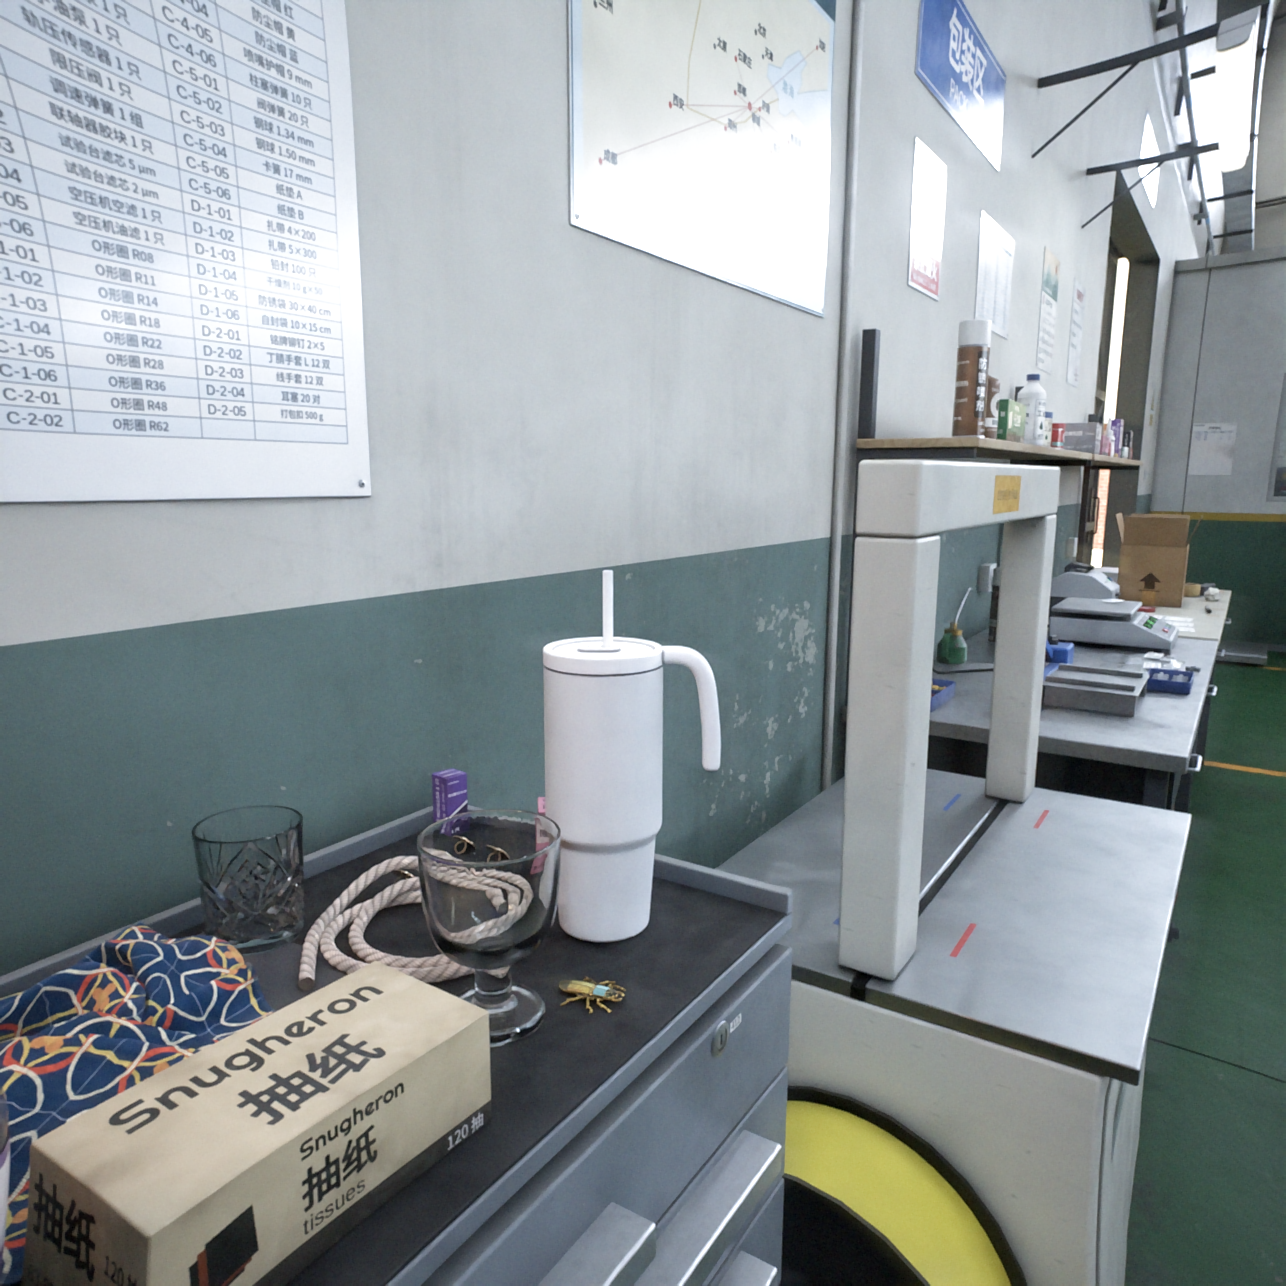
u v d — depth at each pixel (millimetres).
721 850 1680
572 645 771
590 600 1265
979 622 3147
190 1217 397
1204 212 8001
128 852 763
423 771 1034
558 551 1196
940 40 2211
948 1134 1037
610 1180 601
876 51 1904
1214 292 7285
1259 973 2585
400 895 819
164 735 779
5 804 684
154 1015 603
